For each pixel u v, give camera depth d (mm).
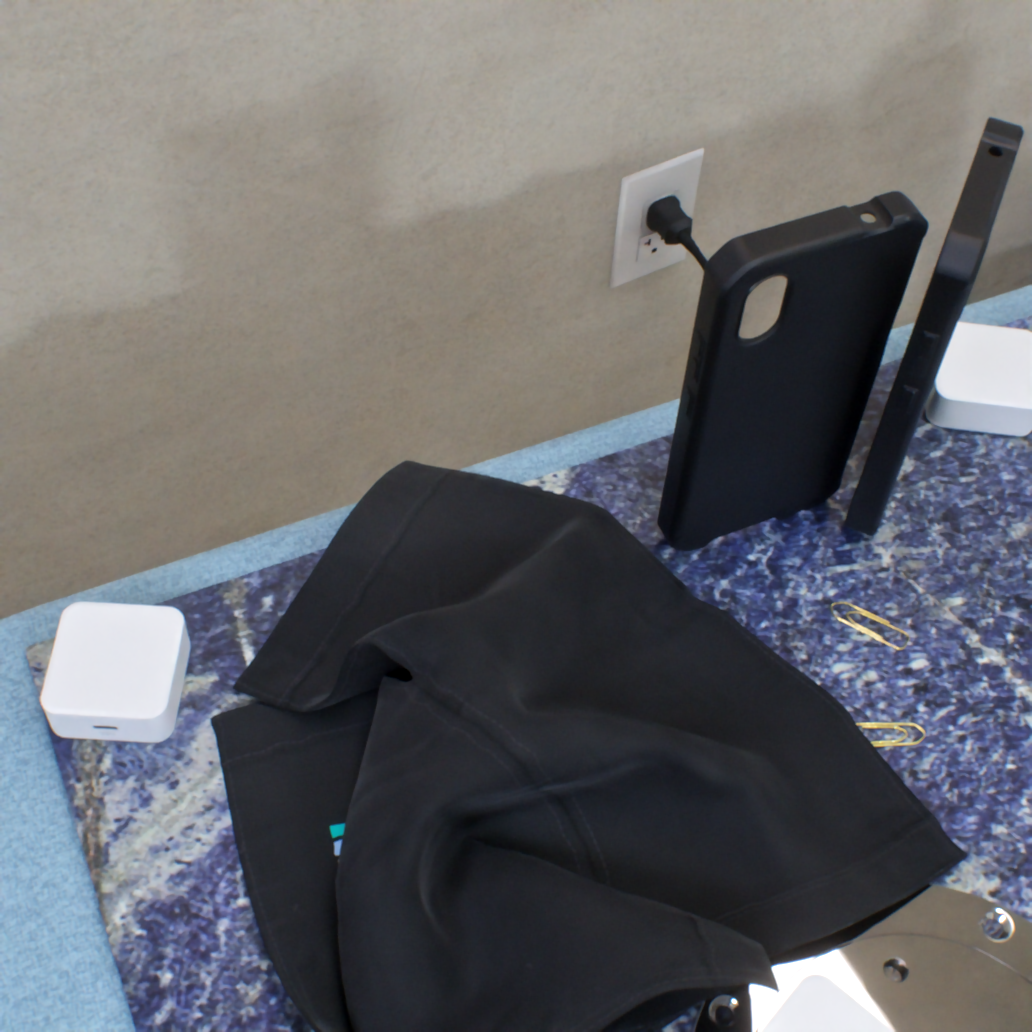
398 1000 468
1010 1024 473
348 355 1235
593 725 497
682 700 549
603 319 1381
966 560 593
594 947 463
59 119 932
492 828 516
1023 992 479
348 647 556
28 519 1183
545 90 1128
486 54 1072
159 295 1081
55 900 502
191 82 961
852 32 1262
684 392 521
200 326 1125
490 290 1267
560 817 519
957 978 480
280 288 1138
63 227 993
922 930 489
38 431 1118
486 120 1120
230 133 1007
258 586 571
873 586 584
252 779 524
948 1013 474
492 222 1206
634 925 467
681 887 508
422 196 1144
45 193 967
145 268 1056
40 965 490
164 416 1176
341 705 542
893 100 1362
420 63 1047
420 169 1122
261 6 946
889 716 552
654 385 1508
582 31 1103
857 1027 452
